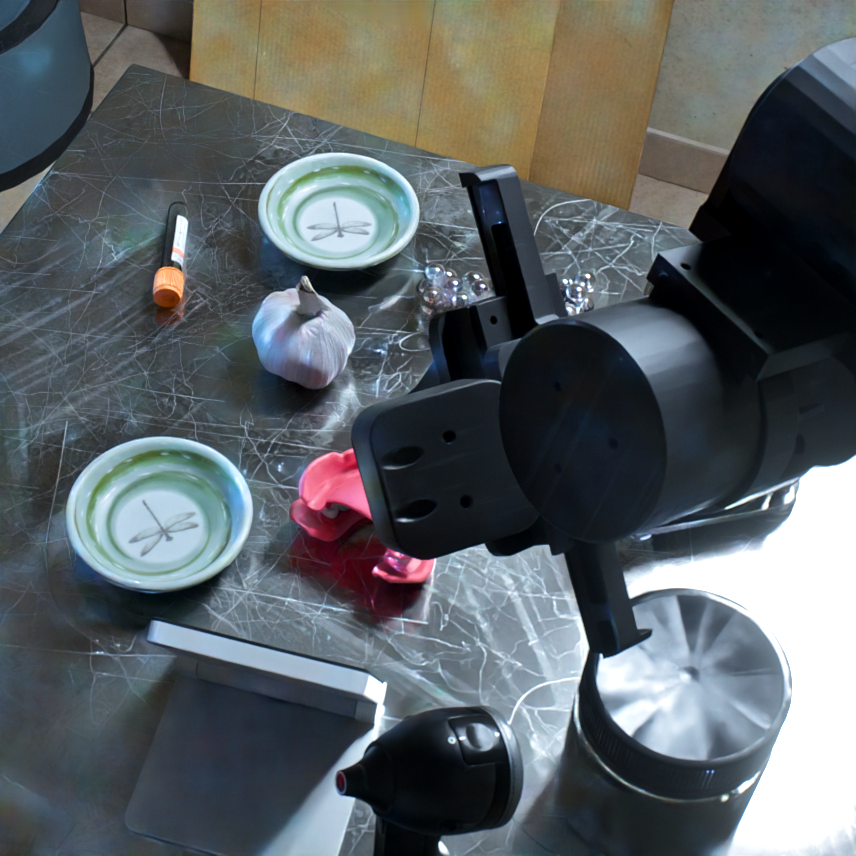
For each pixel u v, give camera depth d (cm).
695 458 46.5
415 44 236.2
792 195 48.4
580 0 224.2
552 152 237.1
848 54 49.0
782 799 82.5
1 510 94.6
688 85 230.6
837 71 48.6
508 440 50.2
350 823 81.8
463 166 113.8
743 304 48.5
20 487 95.7
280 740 84.6
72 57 241.0
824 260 48.2
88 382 101.0
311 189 110.8
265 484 96.0
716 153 234.9
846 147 47.3
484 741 64.9
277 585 91.4
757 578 91.7
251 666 77.4
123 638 89.0
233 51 248.5
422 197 111.8
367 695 78.4
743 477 48.6
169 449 95.3
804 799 82.4
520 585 91.5
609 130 231.9
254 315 104.7
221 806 82.0
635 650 76.5
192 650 78.0
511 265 61.2
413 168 113.7
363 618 90.0
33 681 87.1
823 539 93.4
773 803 82.3
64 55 238.4
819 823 81.5
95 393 100.4
